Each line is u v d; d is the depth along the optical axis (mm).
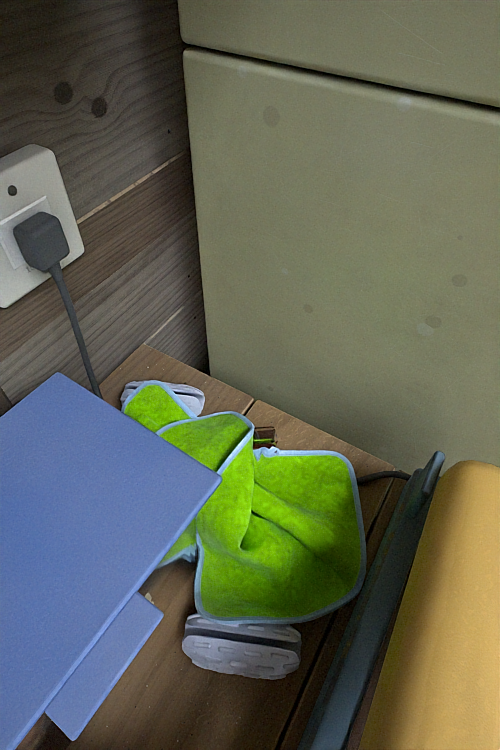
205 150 373
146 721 303
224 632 324
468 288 332
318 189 343
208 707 308
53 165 309
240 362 554
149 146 418
